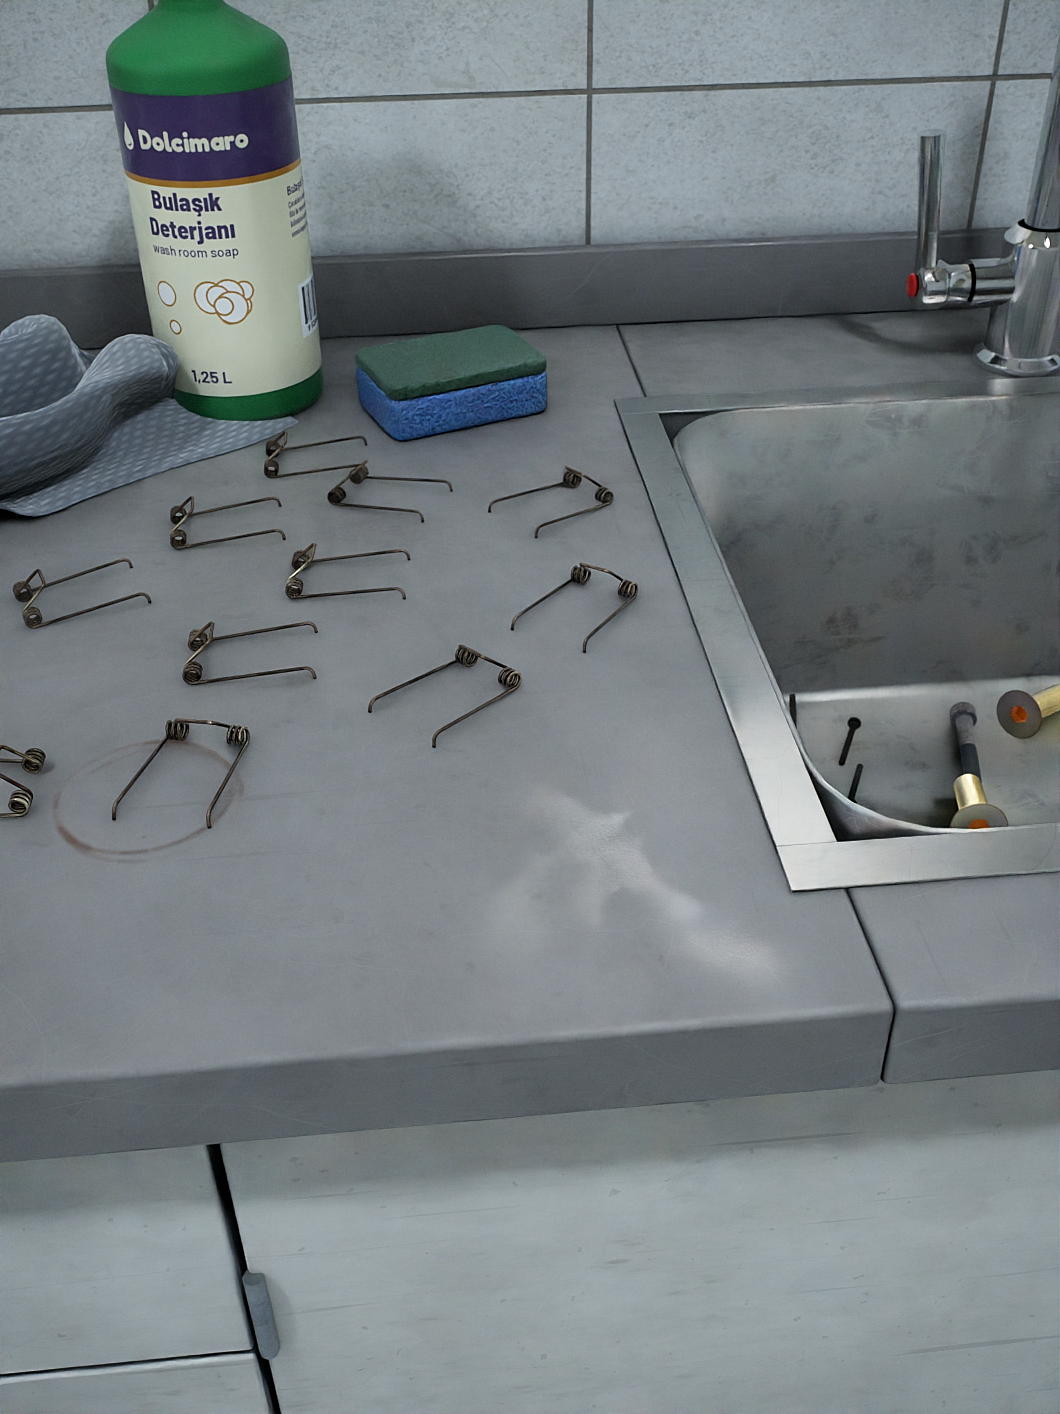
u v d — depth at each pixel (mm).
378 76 812
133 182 712
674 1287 533
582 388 815
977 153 872
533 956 441
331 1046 412
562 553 654
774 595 850
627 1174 489
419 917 456
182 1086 410
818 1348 570
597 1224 505
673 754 526
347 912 458
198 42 669
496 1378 559
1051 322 806
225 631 601
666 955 441
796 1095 473
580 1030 416
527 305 885
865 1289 548
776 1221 515
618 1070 426
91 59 792
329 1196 480
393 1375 550
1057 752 844
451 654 584
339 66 807
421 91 819
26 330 741
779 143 856
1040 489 829
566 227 873
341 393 813
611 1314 540
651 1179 492
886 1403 602
